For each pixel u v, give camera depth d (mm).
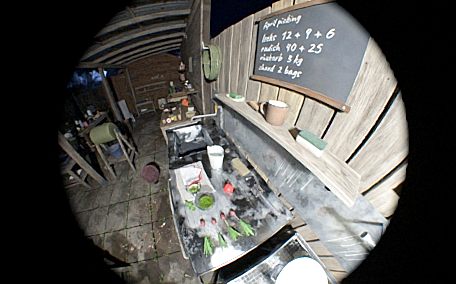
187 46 1661
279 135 331
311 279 217
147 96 3622
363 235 122
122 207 1010
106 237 620
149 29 1097
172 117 1524
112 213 887
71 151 621
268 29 311
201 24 757
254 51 455
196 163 810
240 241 413
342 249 222
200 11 669
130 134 2494
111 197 1059
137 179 1446
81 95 3958
